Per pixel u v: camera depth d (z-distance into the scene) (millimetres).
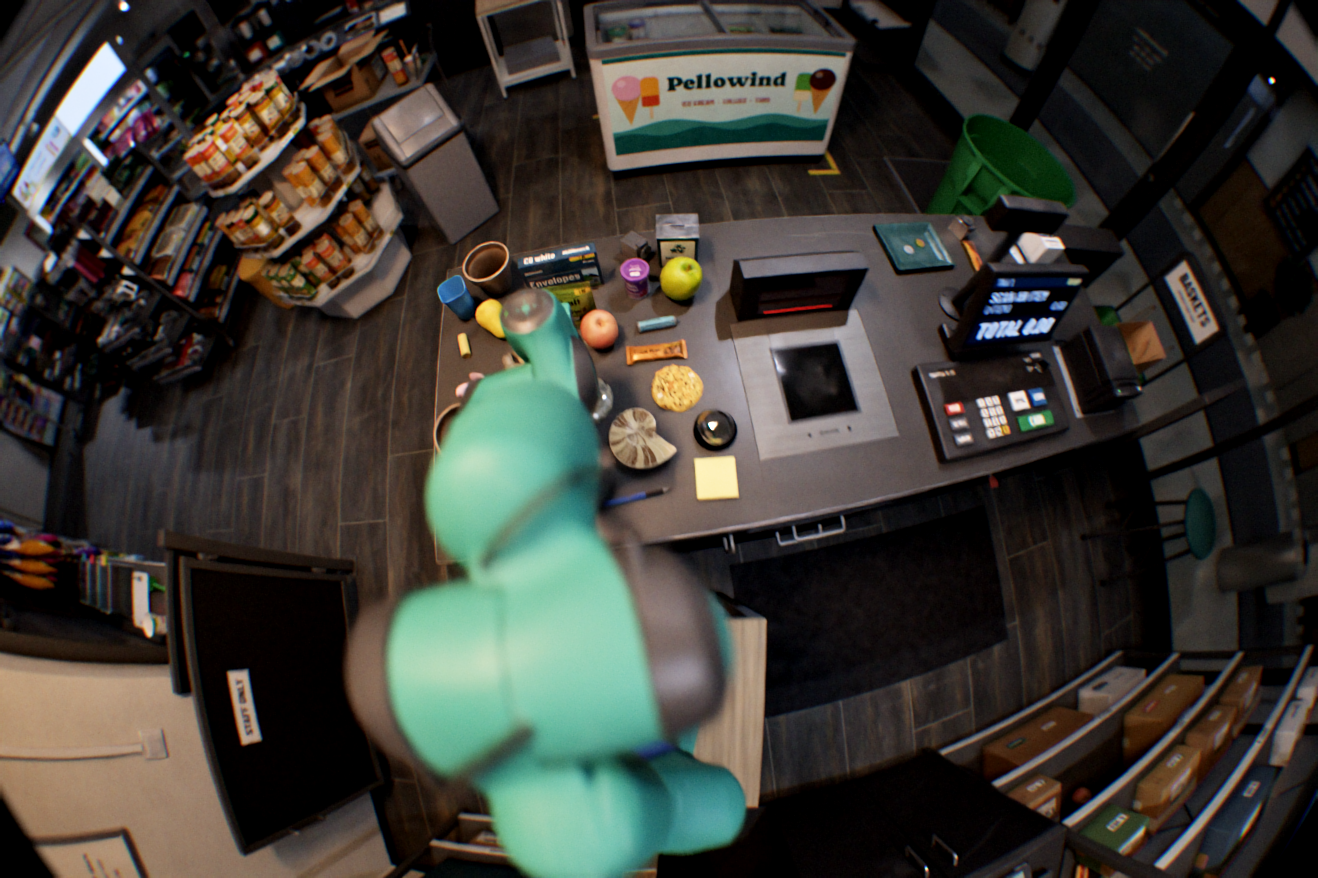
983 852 576
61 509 1833
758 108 1940
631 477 846
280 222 1371
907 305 948
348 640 1439
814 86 1807
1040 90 1562
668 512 821
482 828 1213
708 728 674
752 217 2209
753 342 930
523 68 2649
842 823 965
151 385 2170
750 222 1044
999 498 1652
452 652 176
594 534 235
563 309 545
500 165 2477
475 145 2584
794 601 1582
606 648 181
